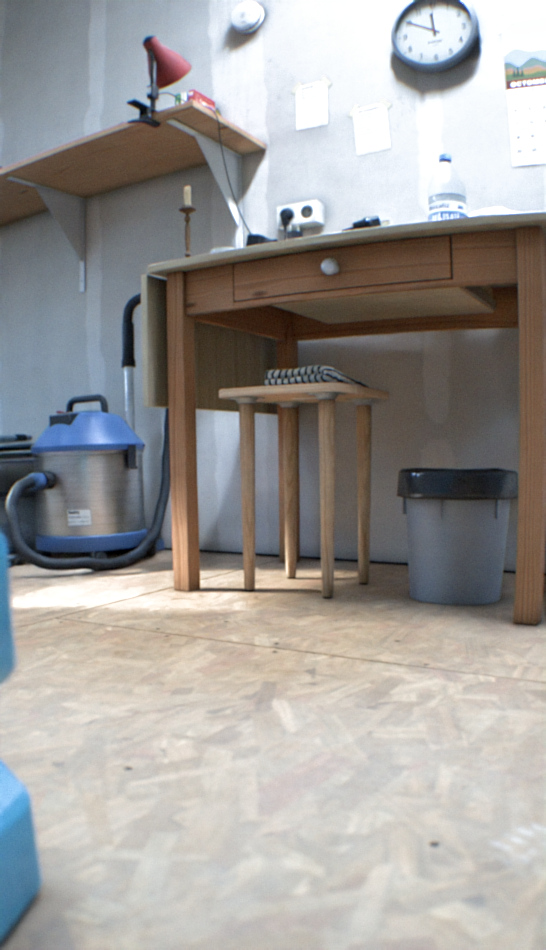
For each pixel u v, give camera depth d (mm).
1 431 2823
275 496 2259
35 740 831
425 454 1999
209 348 1836
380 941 468
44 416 2690
